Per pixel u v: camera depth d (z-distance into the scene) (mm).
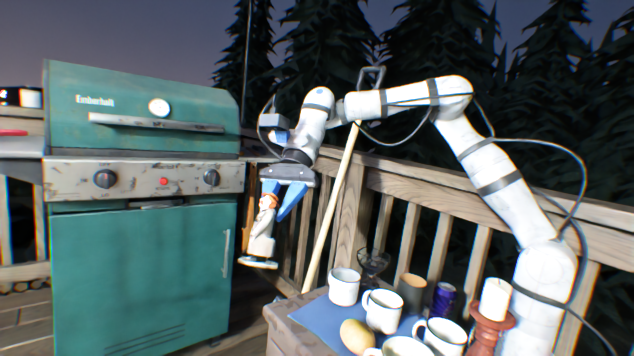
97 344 1014
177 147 1055
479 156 681
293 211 1698
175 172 1015
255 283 1945
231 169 1138
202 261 1186
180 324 1186
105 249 968
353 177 1233
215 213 1176
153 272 1078
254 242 545
